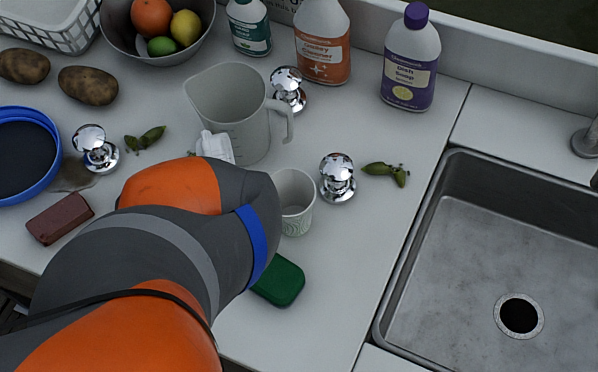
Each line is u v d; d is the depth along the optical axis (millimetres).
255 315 1070
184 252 556
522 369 1167
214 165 743
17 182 1199
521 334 1190
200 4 1297
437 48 1064
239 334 1059
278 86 1158
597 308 1202
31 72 1252
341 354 1034
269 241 700
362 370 1022
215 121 1230
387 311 1092
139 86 1274
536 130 1175
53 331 386
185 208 701
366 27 1214
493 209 1288
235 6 1183
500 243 1264
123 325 388
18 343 378
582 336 1184
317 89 1244
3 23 1282
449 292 1231
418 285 1240
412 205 1131
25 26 1347
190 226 596
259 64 1277
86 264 502
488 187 1229
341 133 1200
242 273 651
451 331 1201
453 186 1277
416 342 1197
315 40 1136
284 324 1060
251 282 683
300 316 1064
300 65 1222
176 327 400
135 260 492
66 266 519
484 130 1182
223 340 1057
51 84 1289
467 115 1198
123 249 511
